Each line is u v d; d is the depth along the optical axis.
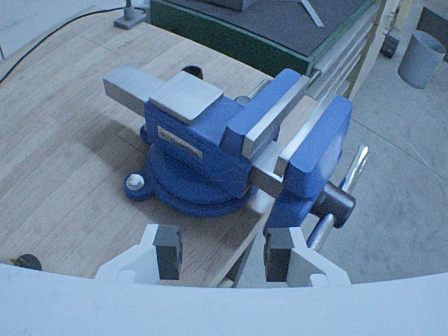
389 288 0.089
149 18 0.871
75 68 0.516
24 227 0.345
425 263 1.323
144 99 0.361
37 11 0.546
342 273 0.108
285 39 0.687
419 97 2.043
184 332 0.076
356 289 0.090
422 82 2.044
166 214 0.376
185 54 0.551
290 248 0.125
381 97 1.970
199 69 0.486
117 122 0.450
